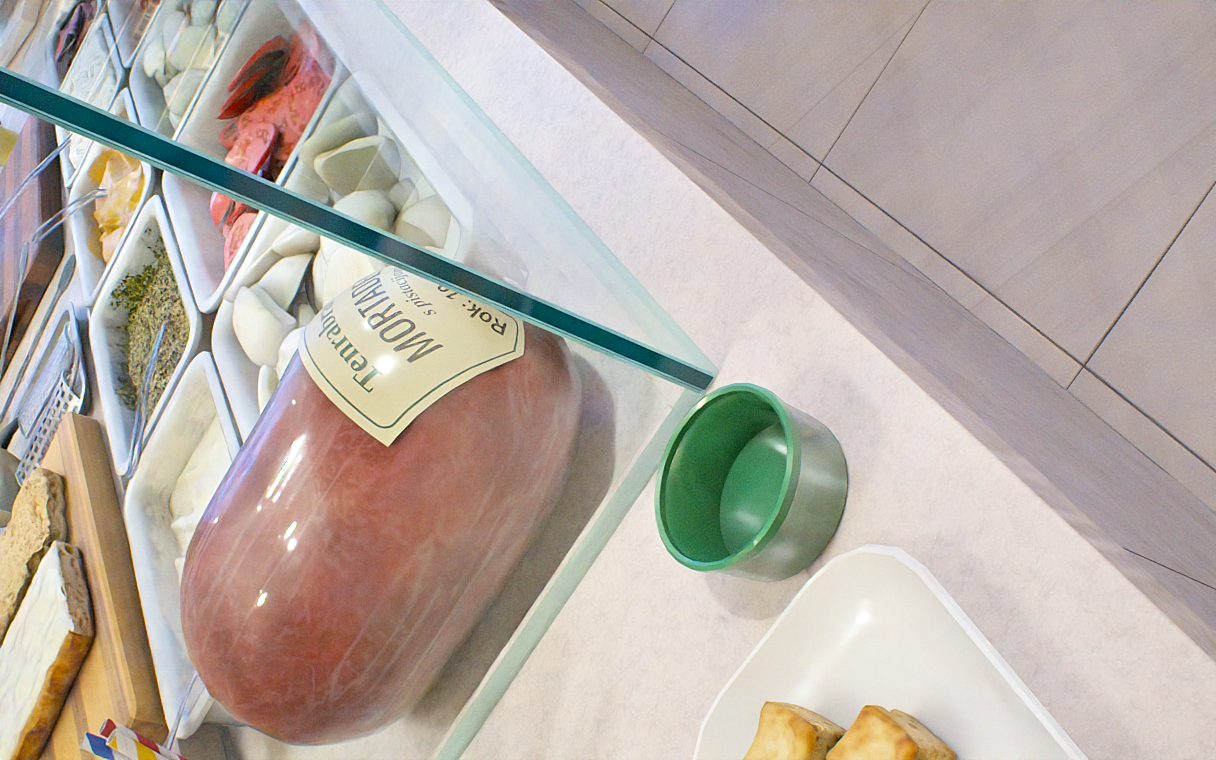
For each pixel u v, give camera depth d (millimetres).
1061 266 1630
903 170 1887
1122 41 1655
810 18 2148
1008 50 1801
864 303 1106
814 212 1556
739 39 2277
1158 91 1591
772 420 594
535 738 665
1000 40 1817
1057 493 517
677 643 609
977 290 1721
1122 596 449
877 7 2032
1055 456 983
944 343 1186
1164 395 1469
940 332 1242
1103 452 1177
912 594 503
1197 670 420
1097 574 459
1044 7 1773
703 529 596
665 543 575
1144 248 1544
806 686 534
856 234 1623
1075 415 1303
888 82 1964
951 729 478
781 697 539
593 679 645
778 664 539
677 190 714
